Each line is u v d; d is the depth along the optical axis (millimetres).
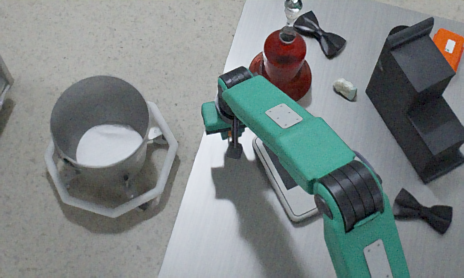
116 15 2601
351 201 828
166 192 2237
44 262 2087
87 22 2578
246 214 1315
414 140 1329
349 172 850
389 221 863
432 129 1304
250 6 1578
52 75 2449
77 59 2490
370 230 853
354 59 1515
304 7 1584
